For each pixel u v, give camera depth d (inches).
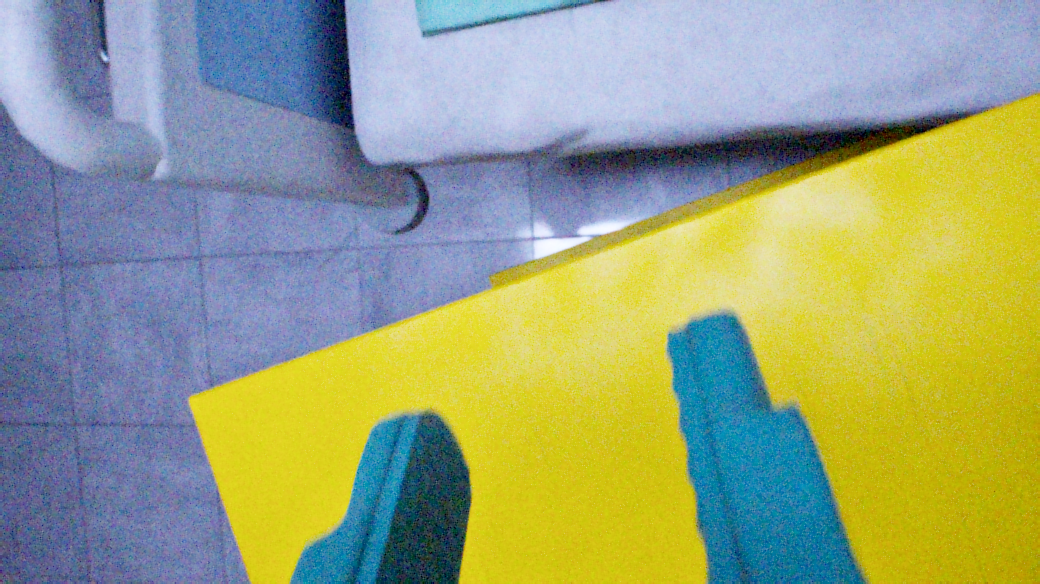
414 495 4.58
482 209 50.26
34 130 14.99
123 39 17.55
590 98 22.43
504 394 15.76
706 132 22.69
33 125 14.94
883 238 13.78
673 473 15.01
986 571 13.75
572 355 15.34
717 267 14.53
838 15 20.58
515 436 15.76
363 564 4.09
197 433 56.87
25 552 61.71
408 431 4.95
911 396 13.85
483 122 23.40
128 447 58.48
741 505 3.32
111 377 58.41
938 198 13.51
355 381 16.57
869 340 13.96
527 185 49.40
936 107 20.96
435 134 23.91
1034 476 13.45
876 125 22.60
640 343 14.99
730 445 3.62
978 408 13.59
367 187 27.61
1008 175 13.21
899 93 20.68
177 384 57.00
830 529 3.07
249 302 55.02
